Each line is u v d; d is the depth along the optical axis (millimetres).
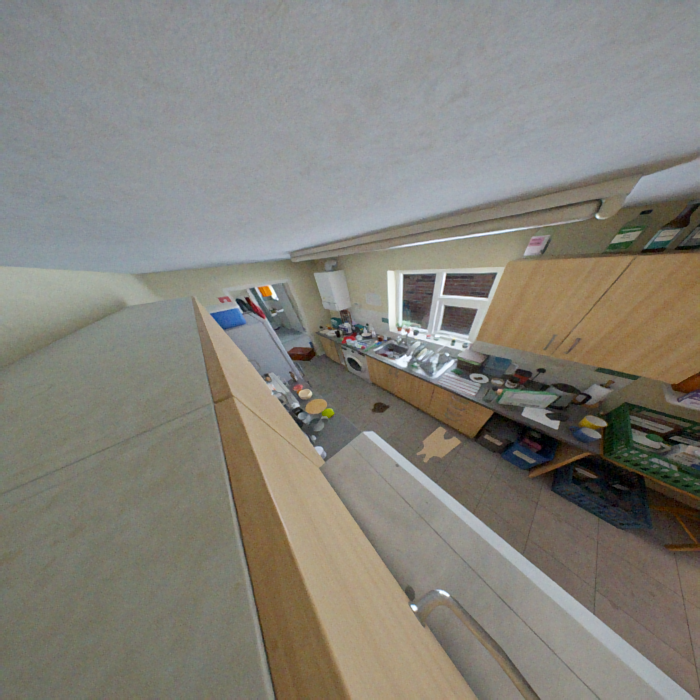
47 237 268
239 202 217
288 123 105
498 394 1398
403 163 168
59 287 598
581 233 942
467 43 74
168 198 185
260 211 261
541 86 100
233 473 108
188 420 150
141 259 651
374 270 2099
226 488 100
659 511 1265
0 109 79
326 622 62
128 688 53
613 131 154
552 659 179
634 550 1124
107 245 366
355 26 64
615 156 209
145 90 78
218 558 75
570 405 1282
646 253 738
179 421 150
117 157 117
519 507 1360
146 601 67
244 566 73
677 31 79
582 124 139
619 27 75
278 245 705
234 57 70
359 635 74
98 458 126
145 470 114
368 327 2874
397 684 73
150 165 129
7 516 98
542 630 193
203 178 154
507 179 245
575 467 1391
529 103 111
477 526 280
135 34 60
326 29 64
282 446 207
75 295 643
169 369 238
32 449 139
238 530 84
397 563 245
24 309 430
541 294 978
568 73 93
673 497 1312
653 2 67
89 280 812
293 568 72
